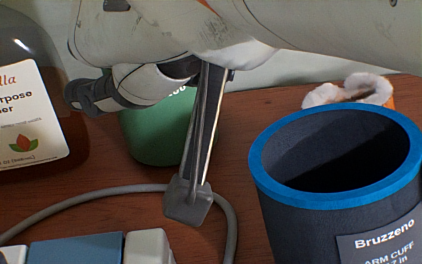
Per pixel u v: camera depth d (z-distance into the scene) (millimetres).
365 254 706
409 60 299
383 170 776
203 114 520
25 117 933
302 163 776
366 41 313
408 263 725
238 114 1008
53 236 915
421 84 995
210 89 546
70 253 816
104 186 957
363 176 788
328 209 683
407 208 702
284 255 737
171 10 449
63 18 1022
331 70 1042
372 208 687
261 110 1007
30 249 828
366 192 679
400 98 984
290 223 707
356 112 752
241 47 462
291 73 1047
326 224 693
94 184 962
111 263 799
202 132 518
